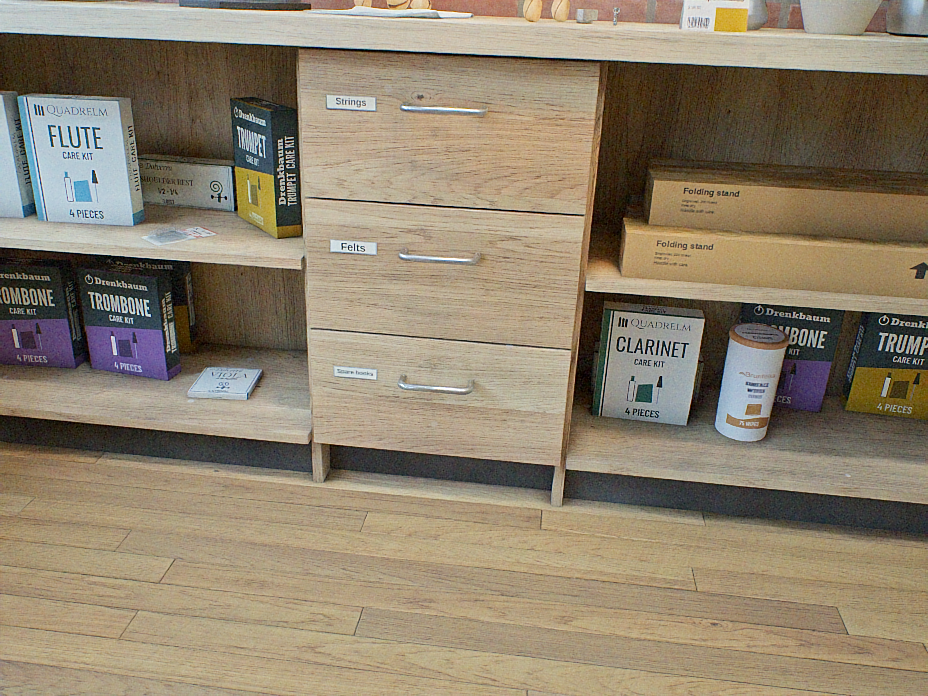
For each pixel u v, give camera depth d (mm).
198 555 1260
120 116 1336
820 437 1455
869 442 1445
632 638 1131
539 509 1408
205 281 1687
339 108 1169
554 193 1180
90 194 1392
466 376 1314
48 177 1385
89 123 1343
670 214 1255
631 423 1478
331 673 1052
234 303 1699
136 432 1499
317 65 1150
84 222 1413
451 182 1192
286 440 1406
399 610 1164
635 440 1421
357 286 1276
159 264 1611
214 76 1517
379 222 1230
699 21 1100
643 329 1419
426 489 1450
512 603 1186
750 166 1372
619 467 1346
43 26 1146
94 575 1210
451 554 1284
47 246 1320
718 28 1098
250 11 1170
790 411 1545
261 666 1058
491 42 1081
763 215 1240
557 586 1224
